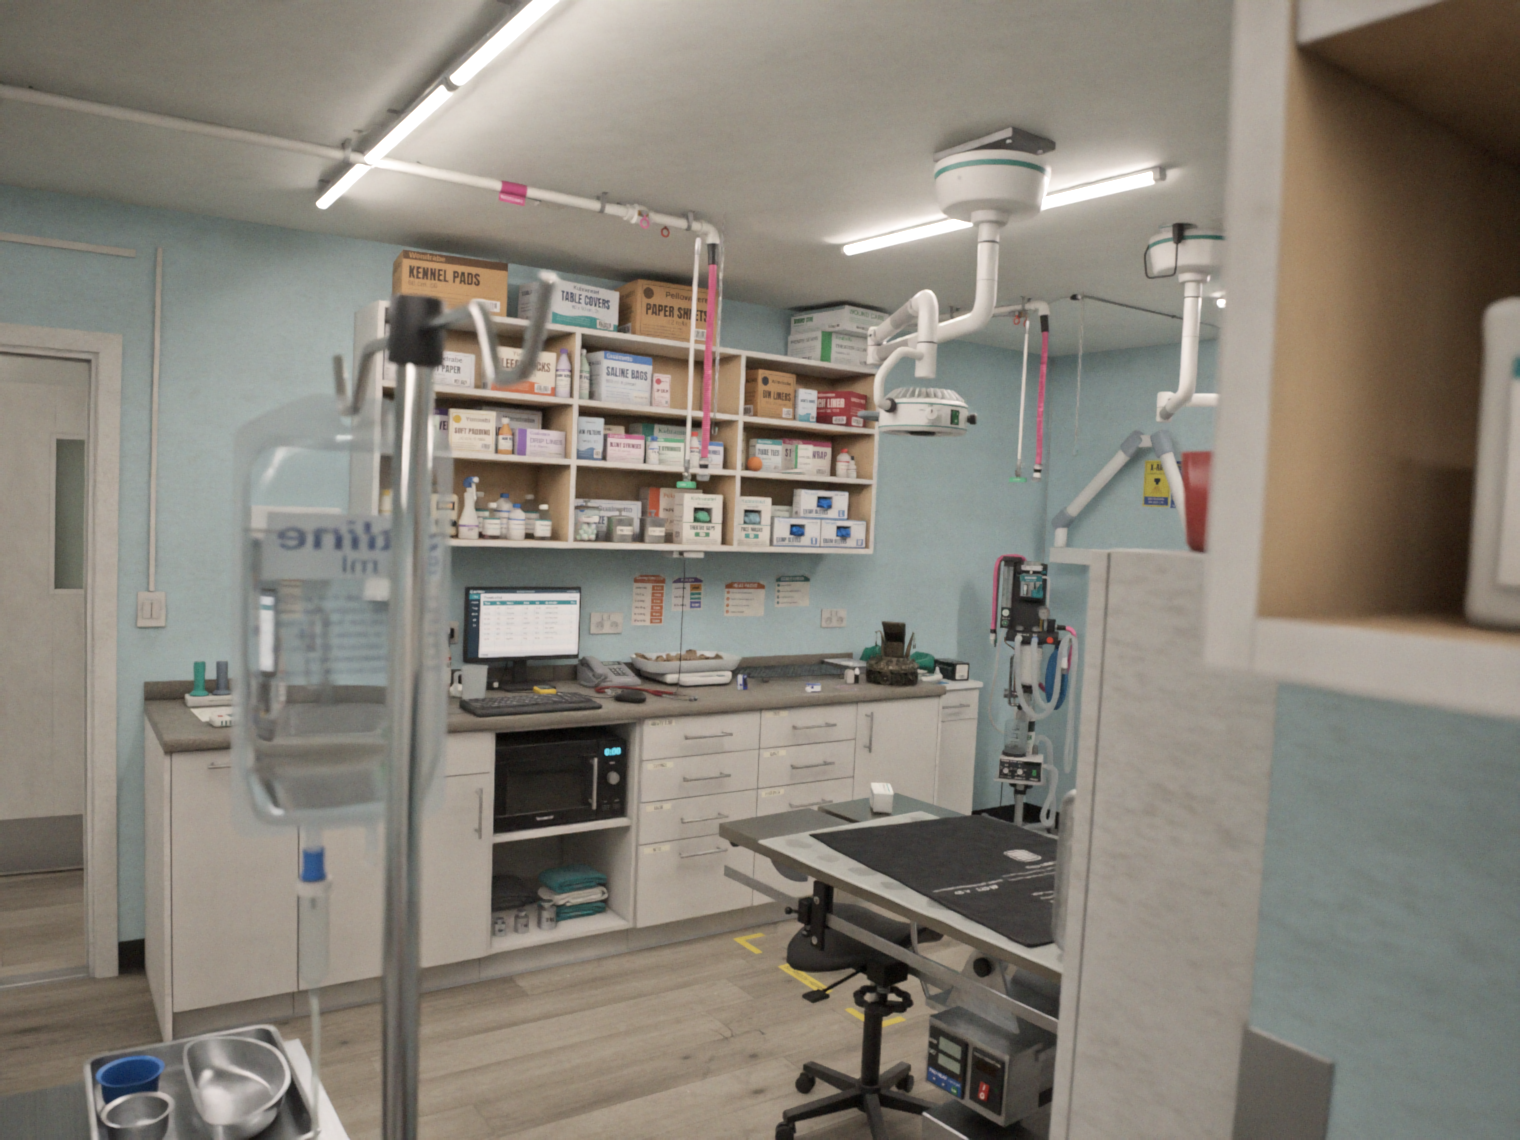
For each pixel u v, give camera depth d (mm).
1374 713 550
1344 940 560
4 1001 3295
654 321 4178
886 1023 3501
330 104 2489
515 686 4091
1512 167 438
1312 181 353
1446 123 397
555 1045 3259
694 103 2409
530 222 3512
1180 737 719
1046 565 5285
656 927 4048
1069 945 794
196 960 3108
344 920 3341
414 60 2219
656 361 4510
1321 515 369
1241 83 353
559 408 4087
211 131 2567
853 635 5207
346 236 3791
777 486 4892
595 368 4105
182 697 3595
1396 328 390
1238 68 354
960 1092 2193
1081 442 5675
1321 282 360
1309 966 576
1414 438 403
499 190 2981
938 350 5381
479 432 3852
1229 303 358
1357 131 367
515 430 3912
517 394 3862
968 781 5082
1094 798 777
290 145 2667
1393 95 375
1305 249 353
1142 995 740
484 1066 3111
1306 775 580
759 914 4309
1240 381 355
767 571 4904
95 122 2645
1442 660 302
